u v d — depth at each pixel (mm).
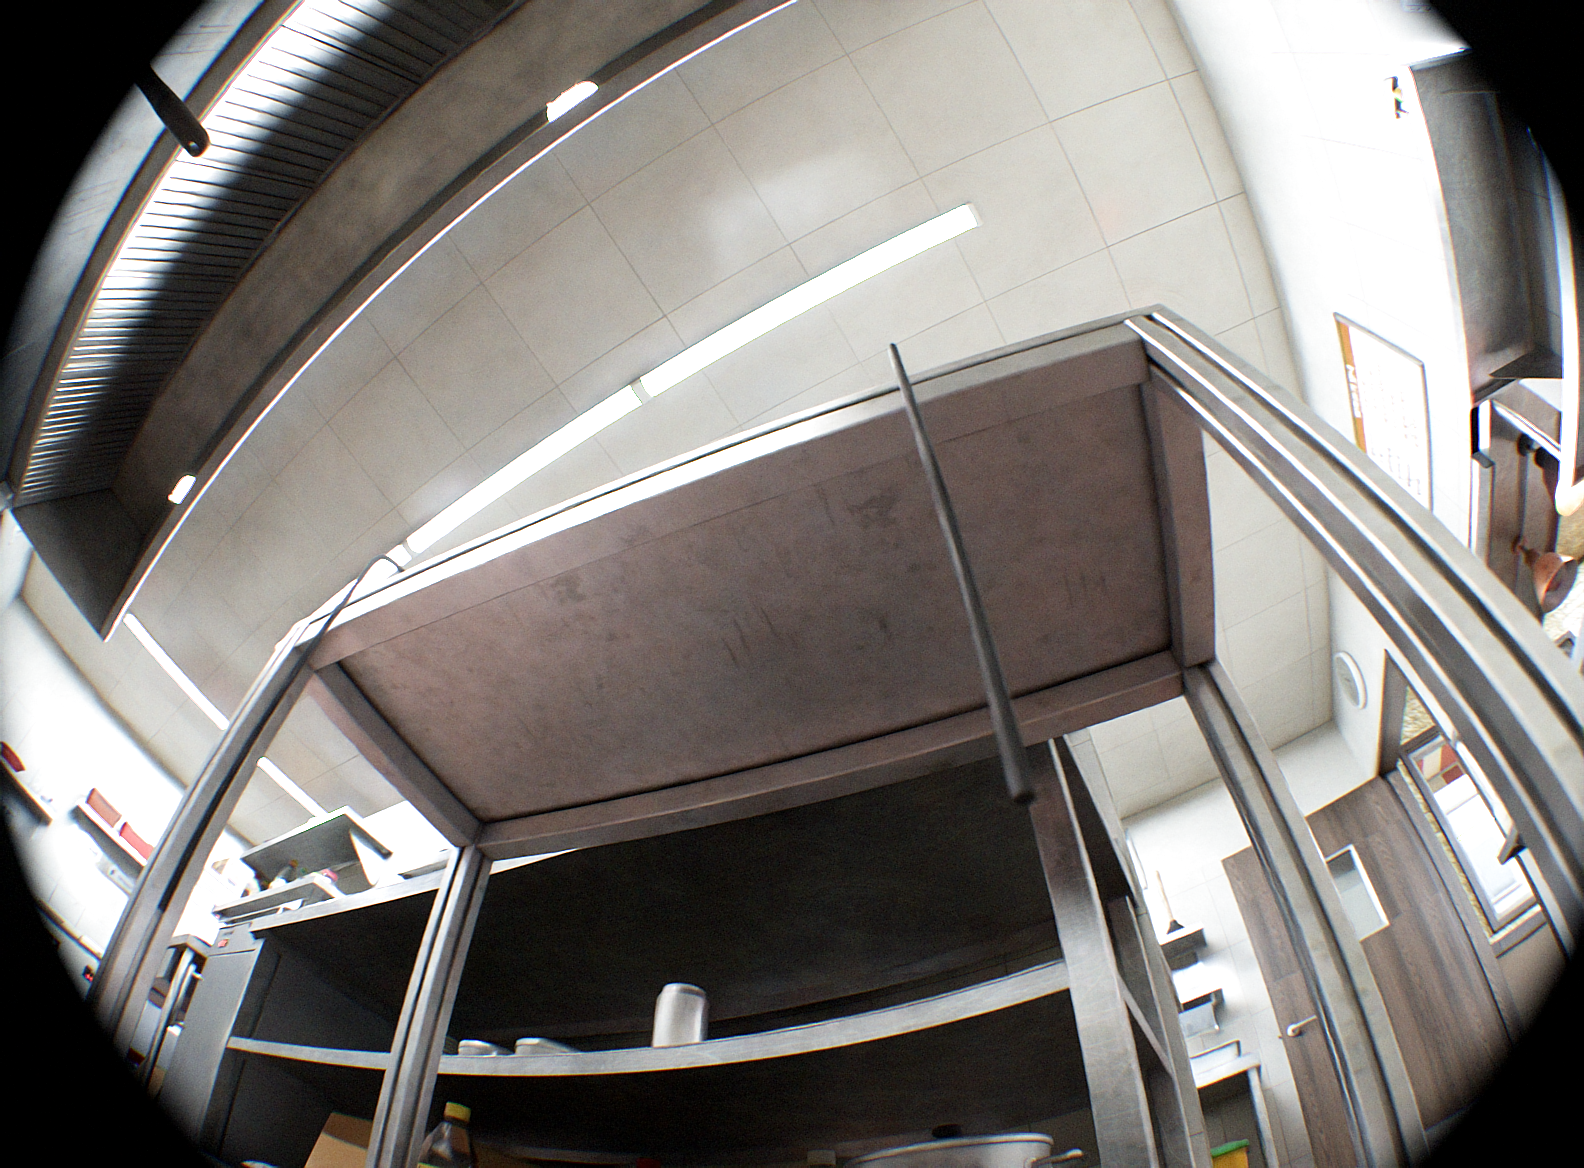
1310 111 1312
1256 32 1291
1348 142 1239
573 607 654
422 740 762
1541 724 151
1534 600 1443
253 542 2692
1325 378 2087
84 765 3031
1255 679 3179
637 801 789
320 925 1235
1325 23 1007
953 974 1139
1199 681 635
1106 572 636
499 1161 781
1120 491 589
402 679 708
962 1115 849
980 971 1118
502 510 2640
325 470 2511
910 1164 532
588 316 2237
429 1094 563
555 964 1219
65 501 2163
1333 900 416
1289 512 329
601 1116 877
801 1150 951
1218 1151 1741
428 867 1725
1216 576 2831
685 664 692
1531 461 1191
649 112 1865
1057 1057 705
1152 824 3630
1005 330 2278
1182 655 649
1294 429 336
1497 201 796
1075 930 553
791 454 530
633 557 624
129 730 3512
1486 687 179
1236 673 3151
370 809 3759
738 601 651
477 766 784
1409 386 1541
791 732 743
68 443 1893
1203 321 2223
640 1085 749
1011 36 1719
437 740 761
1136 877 1100
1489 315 931
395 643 680
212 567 2764
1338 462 298
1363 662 2693
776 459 533
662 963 1190
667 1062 638
